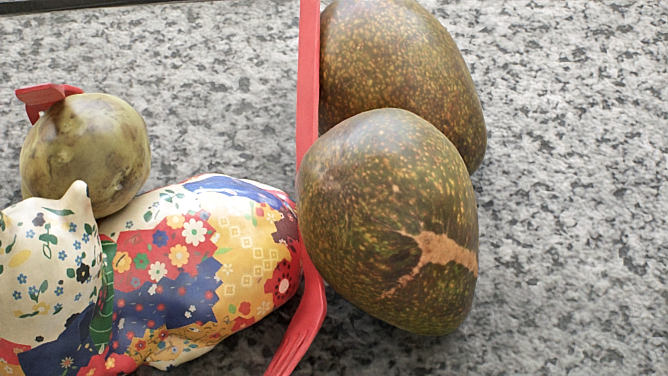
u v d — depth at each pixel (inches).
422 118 21.02
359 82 22.45
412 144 20.11
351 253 20.19
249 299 21.48
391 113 20.60
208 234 21.30
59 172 20.48
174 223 21.19
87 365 20.68
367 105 22.50
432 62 22.67
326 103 22.93
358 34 22.52
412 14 22.88
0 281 19.28
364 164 19.95
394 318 21.10
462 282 21.04
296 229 22.35
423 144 20.24
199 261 21.21
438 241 20.25
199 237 21.24
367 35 22.49
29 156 20.93
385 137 20.10
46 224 19.49
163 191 21.71
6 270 19.24
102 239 21.21
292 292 22.18
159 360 21.69
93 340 20.52
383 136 20.11
